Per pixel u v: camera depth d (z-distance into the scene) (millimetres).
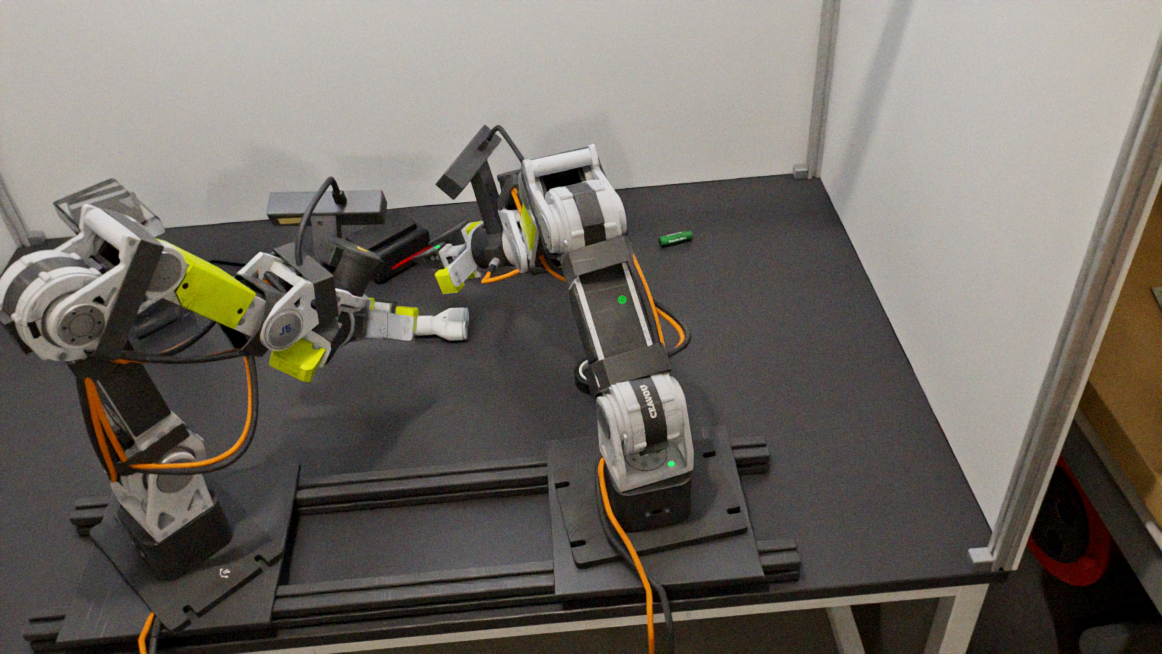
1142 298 1076
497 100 1472
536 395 1234
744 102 1502
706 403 1206
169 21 1364
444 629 1000
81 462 1193
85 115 1444
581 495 1049
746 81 1480
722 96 1493
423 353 1308
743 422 1178
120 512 995
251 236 1544
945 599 1076
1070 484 1478
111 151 1484
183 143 1483
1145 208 721
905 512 1063
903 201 1211
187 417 1242
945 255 1096
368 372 1286
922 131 1130
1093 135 780
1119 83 739
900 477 1100
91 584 1011
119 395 870
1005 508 956
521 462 1110
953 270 1077
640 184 1582
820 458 1128
